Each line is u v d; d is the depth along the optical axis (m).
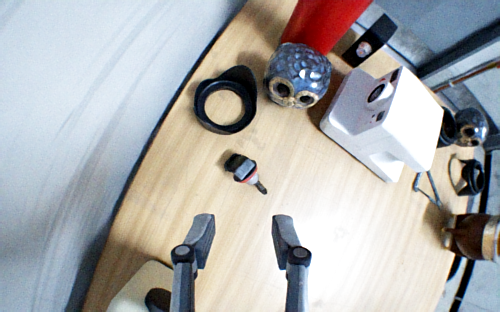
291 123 0.268
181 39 0.203
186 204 0.232
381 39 0.227
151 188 0.226
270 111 0.265
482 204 1.317
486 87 1.034
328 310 0.245
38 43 0.063
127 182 0.248
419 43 1.120
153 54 0.170
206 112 0.249
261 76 0.269
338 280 0.254
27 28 0.053
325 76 0.201
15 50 0.053
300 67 0.193
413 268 0.281
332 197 0.266
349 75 0.264
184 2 0.165
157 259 0.216
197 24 0.217
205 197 0.237
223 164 0.246
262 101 0.265
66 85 0.094
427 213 0.299
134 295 0.130
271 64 0.205
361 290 0.258
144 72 0.172
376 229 0.274
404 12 0.988
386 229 0.278
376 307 0.260
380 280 0.266
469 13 0.722
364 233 0.270
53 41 0.071
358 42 0.251
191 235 0.104
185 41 0.215
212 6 0.223
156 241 0.219
